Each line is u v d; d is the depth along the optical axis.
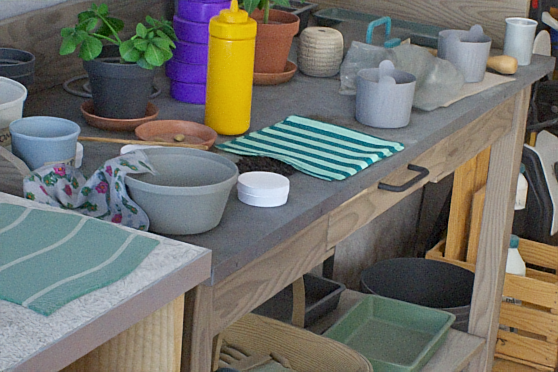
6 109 1.918
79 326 1.442
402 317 2.899
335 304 2.945
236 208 1.887
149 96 2.306
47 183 1.840
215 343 2.402
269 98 2.358
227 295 1.850
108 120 2.129
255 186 1.894
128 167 1.795
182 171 1.883
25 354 1.377
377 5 2.864
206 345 1.803
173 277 1.582
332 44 2.474
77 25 2.174
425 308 2.877
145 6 2.517
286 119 2.239
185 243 1.659
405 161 2.173
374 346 2.808
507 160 2.770
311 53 2.477
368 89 2.235
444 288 3.446
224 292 1.841
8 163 1.806
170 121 2.144
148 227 1.768
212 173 1.869
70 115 2.201
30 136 1.824
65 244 1.626
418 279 3.456
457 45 2.495
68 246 1.621
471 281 3.391
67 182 1.855
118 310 1.495
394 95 2.229
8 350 1.382
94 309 1.479
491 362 2.939
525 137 3.817
